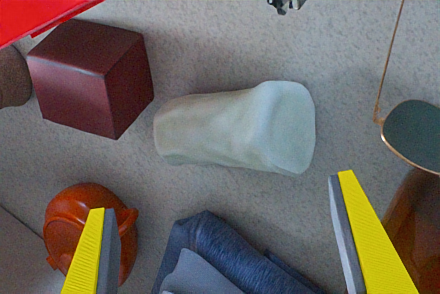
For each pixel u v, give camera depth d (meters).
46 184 0.794
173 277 0.638
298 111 0.558
